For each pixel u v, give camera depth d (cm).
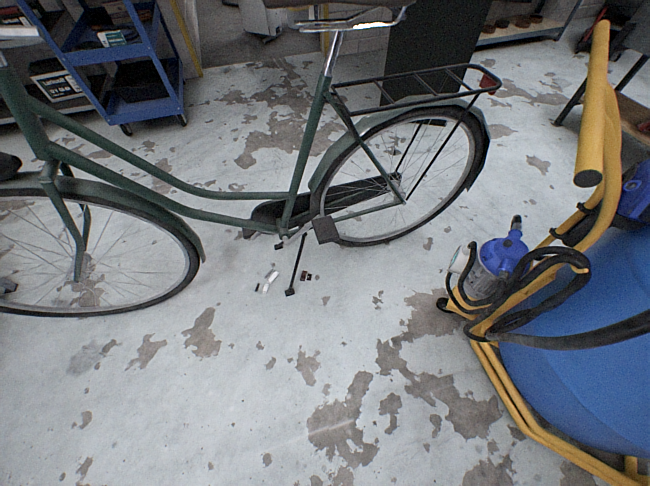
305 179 157.9
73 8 178.8
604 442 68.8
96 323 111.2
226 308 114.1
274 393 96.0
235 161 167.9
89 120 196.0
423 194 149.7
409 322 109.6
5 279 117.1
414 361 101.3
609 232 61.0
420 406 93.1
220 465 85.0
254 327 109.4
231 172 162.2
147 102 183.7
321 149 173.4
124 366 101.8
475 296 86.4
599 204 58.7
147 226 139.7
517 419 84.5
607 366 56.4
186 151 174.2
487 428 89.4
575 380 64.3
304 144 73.8
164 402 94.9
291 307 113.9
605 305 55.5
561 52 248.3
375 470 83.8
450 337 106.0
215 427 90.6
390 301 114.8
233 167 164.7
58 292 119.4
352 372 99.5
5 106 183.9
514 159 165.2
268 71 235.3
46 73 173.8
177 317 112.2
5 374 100.8
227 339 106.8
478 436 88.2
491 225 136.9
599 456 84.9
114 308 107.7
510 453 85.6
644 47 137.9
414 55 155.9
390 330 107.9
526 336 43.2
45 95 191.6
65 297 118.0
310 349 104.3
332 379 98.3
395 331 107.7
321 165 82.1
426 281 119.8
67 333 109.1
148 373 100.3
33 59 192.0
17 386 98.4
